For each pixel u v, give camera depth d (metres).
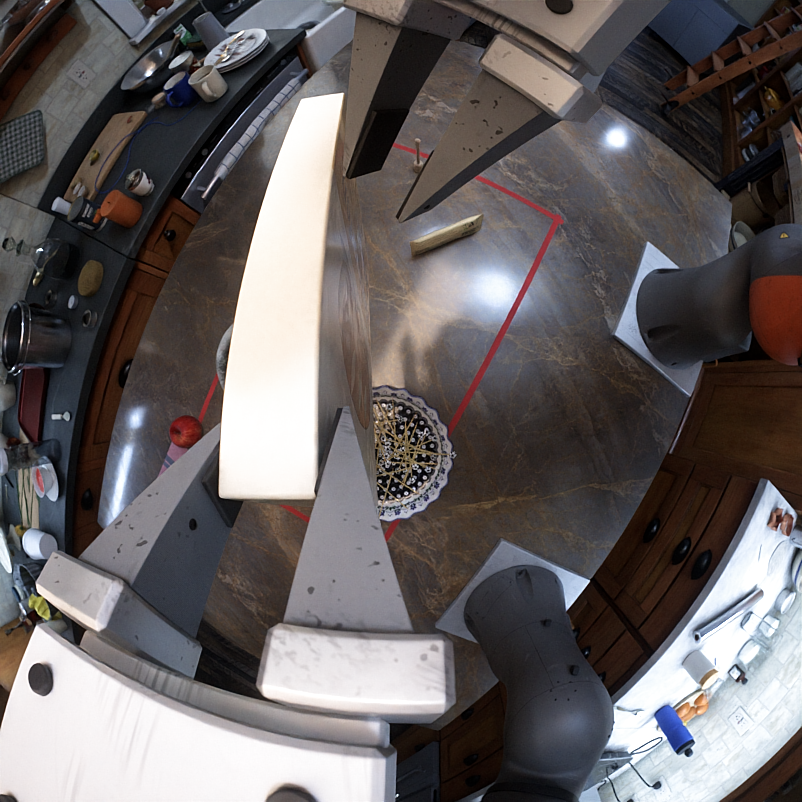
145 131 0.608
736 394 0.974
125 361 0.818
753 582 0.518
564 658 0.362
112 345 0.731
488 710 1.062
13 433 0.701
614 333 0.623
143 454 0.738
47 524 0.696
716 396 1.106
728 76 0.620
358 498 0.067
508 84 0.055
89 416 0.731
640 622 0.734
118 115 0.594
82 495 0.776
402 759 1.216
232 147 0.742
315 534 0.059
